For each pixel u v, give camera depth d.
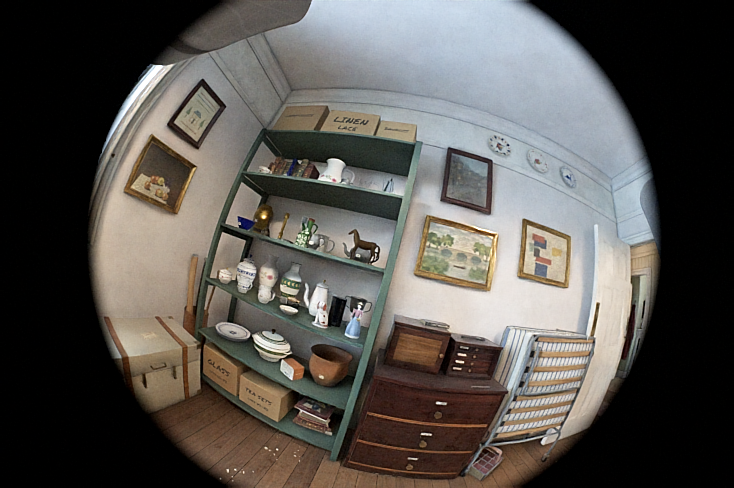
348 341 0.881
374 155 1.286
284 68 1.415
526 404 0.715
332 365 0.951
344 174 1.533
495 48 0.817
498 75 1.037
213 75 0.864
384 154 1.246
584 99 0.742
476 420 0.699
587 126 0.941
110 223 0.481
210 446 0.436
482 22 0.656
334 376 0.942
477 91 1.283
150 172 0.711
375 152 1.248
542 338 0.791
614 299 0.899
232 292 0.977
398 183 1.478
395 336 0.964
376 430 0.739
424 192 1.447
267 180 1.197
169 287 1.034
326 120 1.206
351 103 1.714
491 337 1.185
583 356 0.715
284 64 1.362
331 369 0.946
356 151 1.286
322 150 1.358
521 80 0.971
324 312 0.992
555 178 1.383
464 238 1.334
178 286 1.130
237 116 1.319
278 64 1.353
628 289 0.886
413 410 0.755
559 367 0.725
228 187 1.530
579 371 0.693
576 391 0.643
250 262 1.283
